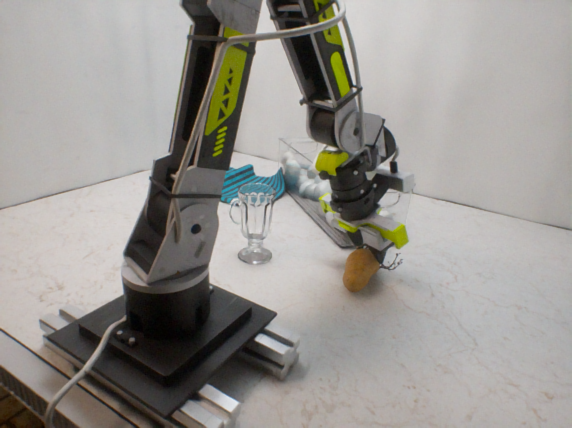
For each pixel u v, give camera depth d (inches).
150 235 18.01
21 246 28.12
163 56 43.23
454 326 23.11
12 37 31.11
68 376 18.15
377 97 42.71
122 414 16.47
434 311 24.30
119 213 34.12
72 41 34.80
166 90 44.74
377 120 21.99
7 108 31.97
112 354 16.96
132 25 39.17
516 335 22.78
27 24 31.76
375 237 23.61
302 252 29.95
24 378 17.99
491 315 24.34
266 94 49.78
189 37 16.05
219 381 18.31
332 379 18.85
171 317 16.73
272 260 28.57
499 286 27.44
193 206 15.99
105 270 26.02
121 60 39.18
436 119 40.38
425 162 42.32
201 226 16.60
